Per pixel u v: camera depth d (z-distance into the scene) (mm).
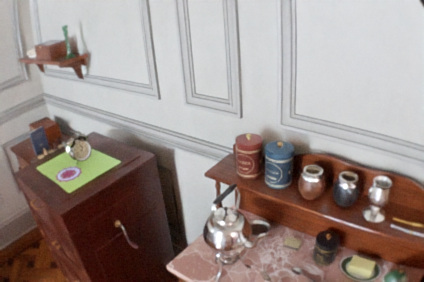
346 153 1087
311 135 1131
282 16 1016
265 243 1253
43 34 2103
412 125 885
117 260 1492
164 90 1536
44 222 1483
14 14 2010
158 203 1651
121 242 1490
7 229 2363
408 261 983
